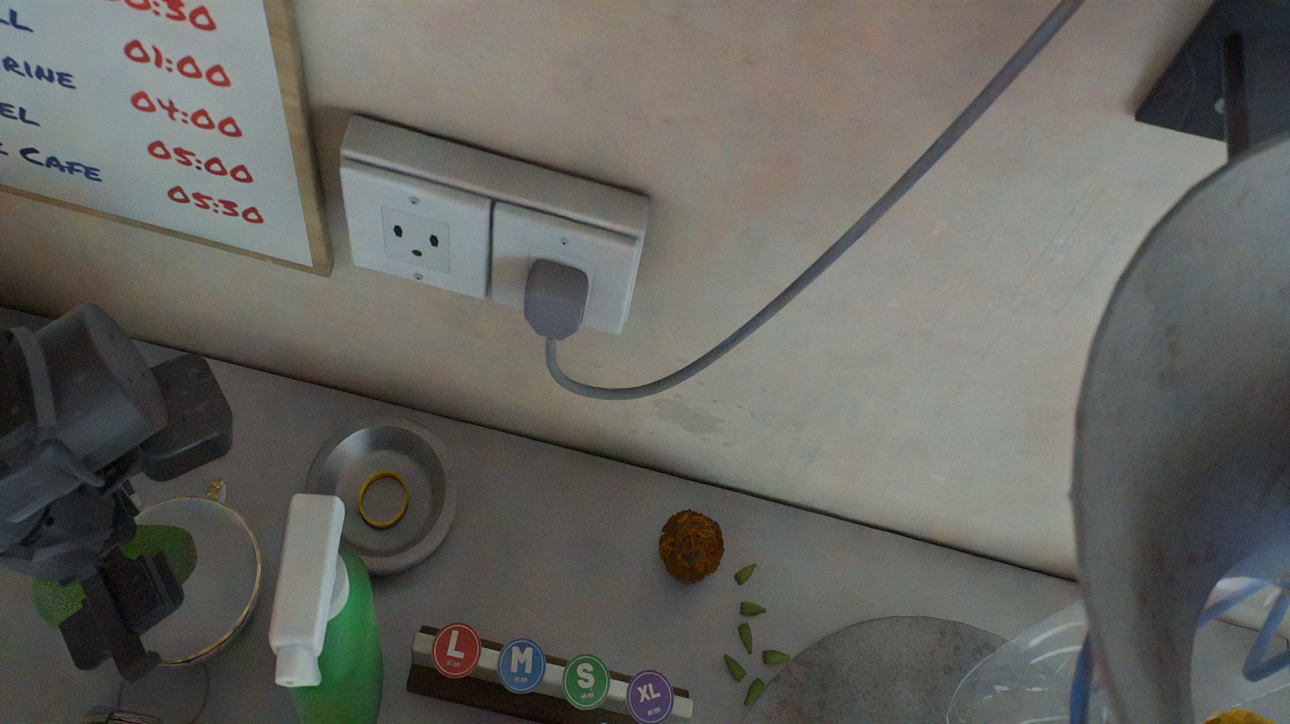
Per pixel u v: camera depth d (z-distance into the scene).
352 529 0.873
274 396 0.912
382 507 0.883
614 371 0.831
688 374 0.731
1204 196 0.412
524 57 0.604
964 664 0.897
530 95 0.625
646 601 0.886
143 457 0.627
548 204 0.653
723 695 0.865
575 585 0.883
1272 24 0.505
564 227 0.651
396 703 0.830
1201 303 0.426
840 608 0.907
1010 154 0.596
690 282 0.730
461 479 0.905
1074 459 0.357
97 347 0.555
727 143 0.625
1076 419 0.363
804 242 0.679
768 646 0.886
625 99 0.614
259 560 0.801
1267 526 0.482
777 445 0.872
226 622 0.828
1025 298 0.684
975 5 0.529
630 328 0.784
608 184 0.670
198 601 0.835
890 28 0.547
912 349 0.743
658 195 0.669
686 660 0.872
